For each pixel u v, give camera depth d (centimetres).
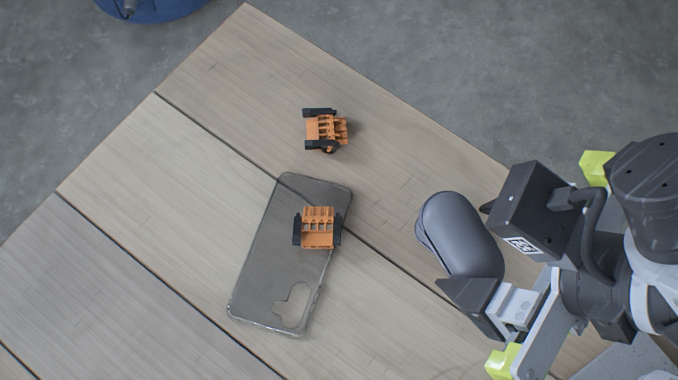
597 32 205.6
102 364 86.2
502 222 48.0
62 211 93.9
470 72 202.4
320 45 207.8
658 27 205.5
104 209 93.7
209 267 90.2
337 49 207.0
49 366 86.4
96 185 95.0
